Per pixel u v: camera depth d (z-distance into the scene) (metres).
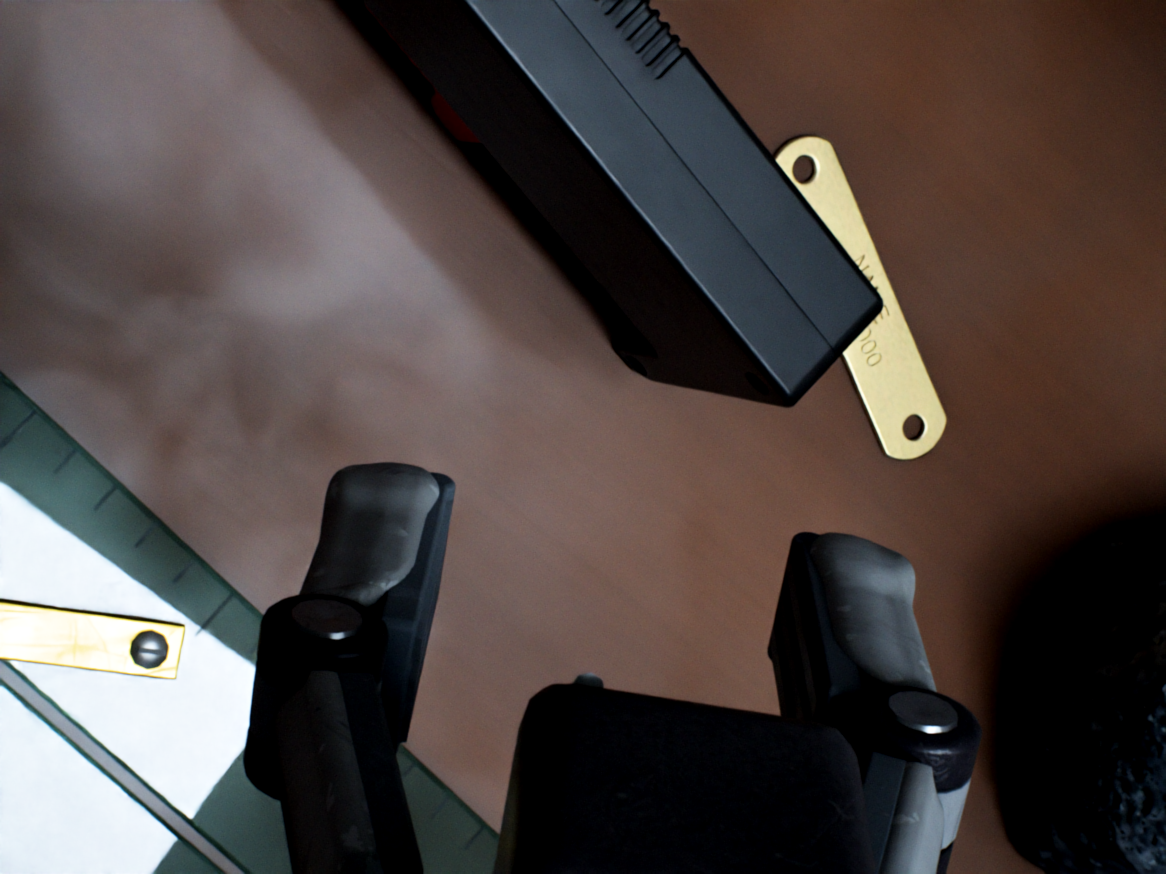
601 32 0.396
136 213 0.429
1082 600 0.508
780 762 0.163
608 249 0.425
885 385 0.494
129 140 0.427
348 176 0.444
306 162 0.441
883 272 0.491
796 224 0.414
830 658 0.245
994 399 0.507
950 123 0.495
